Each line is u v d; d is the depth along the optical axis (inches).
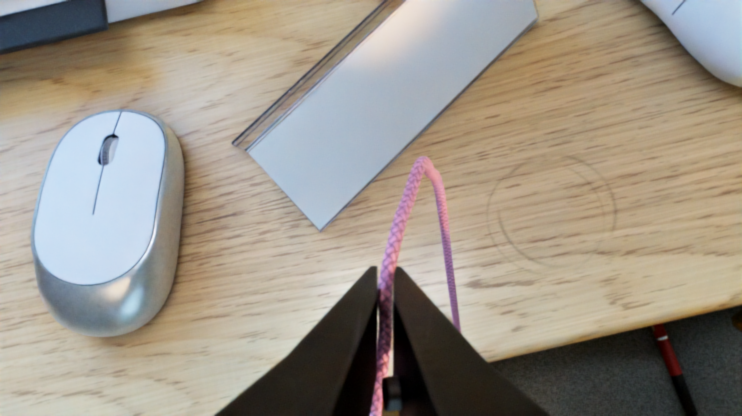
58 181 10.86
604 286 10.84
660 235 10.98
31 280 11.57
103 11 11.37
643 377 20.77
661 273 10.83
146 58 12.48
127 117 11.44
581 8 12.10
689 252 10.88
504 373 21.27
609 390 20.86
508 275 11.00
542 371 21.09
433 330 3.84
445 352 3.58
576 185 11.29
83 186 10.73
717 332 20.90
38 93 12.46
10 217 11.89
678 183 11.18
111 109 12.27
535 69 11.87
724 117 11.40
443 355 3.55
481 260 11.09
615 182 11.26
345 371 3.39
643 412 20.60
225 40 12.46
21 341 11.31
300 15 12.48
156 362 11.06
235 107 12.11
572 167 11.38
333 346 3.65
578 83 11.75
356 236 11.35
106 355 11.15
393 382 4.26
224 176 11.79
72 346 11.23
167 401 10.89
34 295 11.50
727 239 10.89
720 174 11.16
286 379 3.31
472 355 3.55
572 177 11.33
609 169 11.32
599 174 11.31
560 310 10.80
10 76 12.59
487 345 10.74
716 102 11.48
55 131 12.24
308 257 11.32
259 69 12.26
